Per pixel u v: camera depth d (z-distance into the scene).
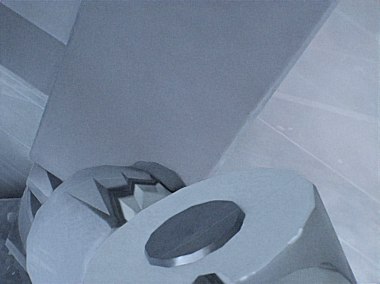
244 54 0.114
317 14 0.104
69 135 0.147
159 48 0.121
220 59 0.117
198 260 0.068
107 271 0.072
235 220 0.070
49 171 0.158
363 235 0.183
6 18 0.134
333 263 0.069
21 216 0.187
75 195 0.090
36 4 0.132
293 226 0.066
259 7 0.107
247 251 0.066
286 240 0.065
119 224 0.080
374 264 0.189
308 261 0.066
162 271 0.068
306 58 0.153
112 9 0.120
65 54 0.132
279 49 0.111
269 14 0.107
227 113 0.124
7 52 0.140
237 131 0.126
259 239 0.067
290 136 0.170
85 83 0.135
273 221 0.068
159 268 0.069
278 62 0.112
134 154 0.142
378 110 0.154
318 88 0.157
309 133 0.167
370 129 0.158
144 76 0.127
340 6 0.140
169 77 0.124
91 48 0.128
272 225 0.068
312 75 0.155
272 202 0.071
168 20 0.116
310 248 0.066
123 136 0.140
